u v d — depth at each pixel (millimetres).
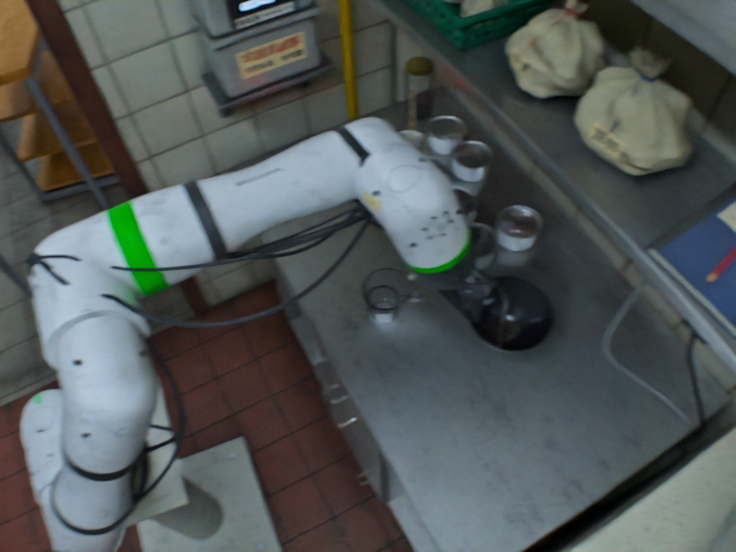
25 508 1655
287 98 1527
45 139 2269
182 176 1546
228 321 632
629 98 667
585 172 734
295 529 1621
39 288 621
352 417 1230
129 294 648
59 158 2472
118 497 709
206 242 693
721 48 440
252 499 1662
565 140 769
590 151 755
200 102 1396
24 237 2296
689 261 631
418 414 942
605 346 940
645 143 670
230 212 700
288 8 1147
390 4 979
